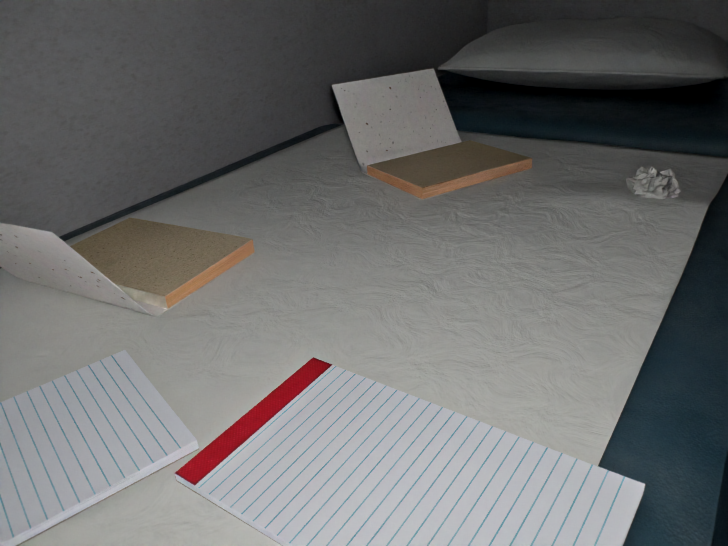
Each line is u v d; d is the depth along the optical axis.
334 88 0.715
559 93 1.026
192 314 0.451
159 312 0.452
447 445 0.308
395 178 0.652
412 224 0.570
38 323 0.453
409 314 0.432
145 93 0.734
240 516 0.283
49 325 0.450
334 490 0.289
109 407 0.347
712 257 0.482
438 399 0.351
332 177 0.701
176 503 0.296
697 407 0.338
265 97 0.909
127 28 0.696
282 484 0.295
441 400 0.350
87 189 0.695
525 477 0.287
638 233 0.517
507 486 0.283
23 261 0.447
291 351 0.402
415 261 0.502
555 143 0.767
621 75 0.940
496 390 0.354
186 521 0.286
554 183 0.637
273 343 0.411
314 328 0.424
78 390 0.363
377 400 0.342
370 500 0.282
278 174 0.722
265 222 0.597
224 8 0.809
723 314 0.417
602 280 0.457
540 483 0.284
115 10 0.680
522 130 0.895
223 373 0.386
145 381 0.366
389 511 0.276
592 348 0.383
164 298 0.452
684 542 0.266
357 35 1.072
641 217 0.538
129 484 0.302
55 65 0.636
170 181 0.792
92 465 0.309
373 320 0.428
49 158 0.650
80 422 0.338
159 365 0.398
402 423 0.324
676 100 0.933
